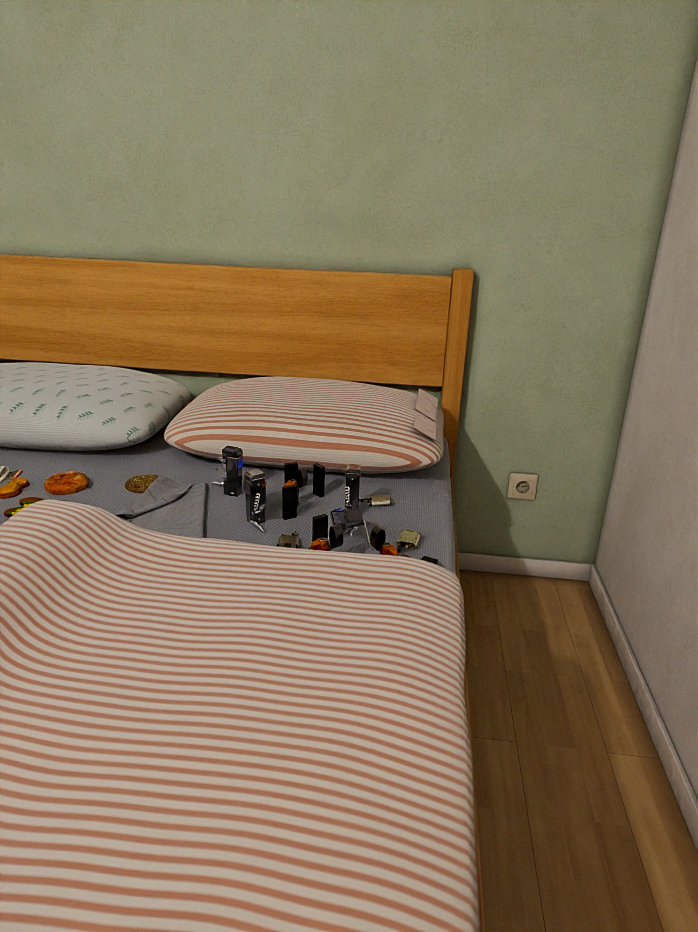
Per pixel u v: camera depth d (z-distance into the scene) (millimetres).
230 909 525
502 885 1178
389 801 628
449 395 1909
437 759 685
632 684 1653
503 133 1692
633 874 1206
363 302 1842
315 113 1725
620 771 1419
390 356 1889
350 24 1644
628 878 1198
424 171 1745
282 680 769
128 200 1860
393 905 535
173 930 509
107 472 1550
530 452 1993
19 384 1653
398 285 1814
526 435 1975
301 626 864
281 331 1899
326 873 553
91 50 1733
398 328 1857
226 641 829
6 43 1751
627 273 1779
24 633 807
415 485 1536
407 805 628
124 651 807
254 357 1937
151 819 596
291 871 555
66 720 701
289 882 546
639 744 1491
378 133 1725
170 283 1886
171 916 519
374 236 1819
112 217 1883
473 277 1785
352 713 723
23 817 595
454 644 863
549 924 1118
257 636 840
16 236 1935
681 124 1640
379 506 1428
